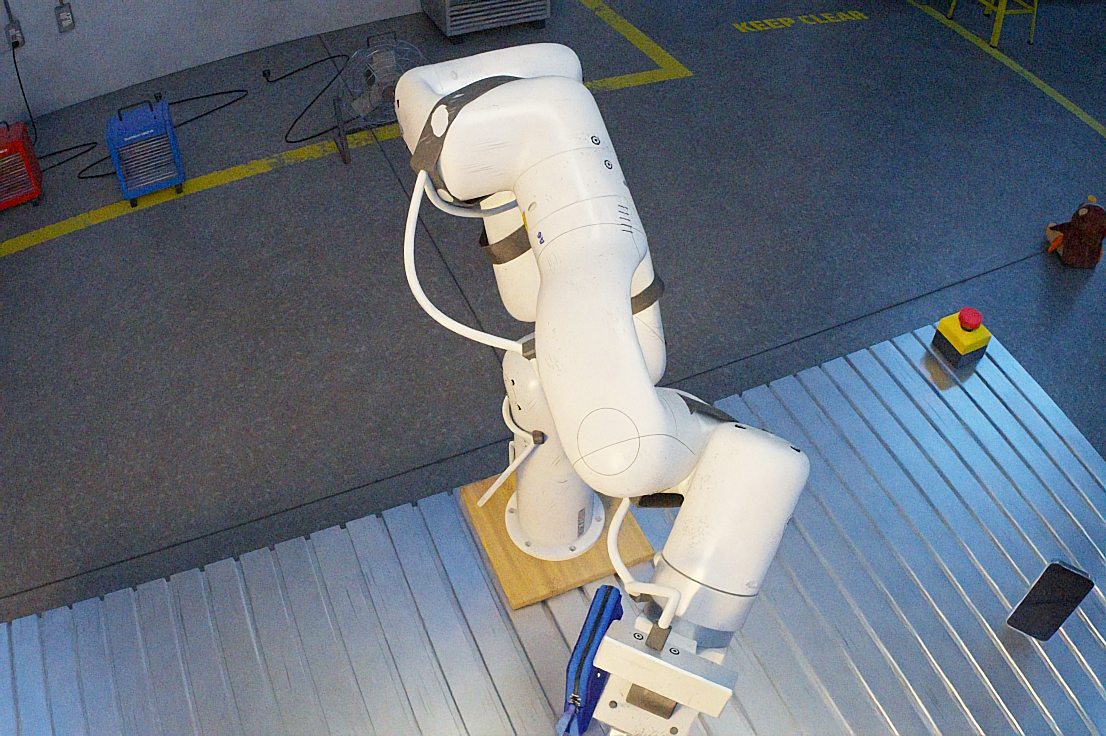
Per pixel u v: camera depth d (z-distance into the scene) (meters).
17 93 3.411
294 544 1.119
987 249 2.796
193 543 2.000
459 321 2.530
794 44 3.857
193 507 2.073
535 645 1.024
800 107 3.423
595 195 0.639
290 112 3.396
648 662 0.537
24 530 2.000
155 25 3.531
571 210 0.637
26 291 2.660
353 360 2.424
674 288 2.628
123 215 2.939
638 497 0.620
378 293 2.616
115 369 2.402
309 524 2.048
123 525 2.027
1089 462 1.194
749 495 0.569
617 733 0.622
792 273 2.682
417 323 2.525
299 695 0.970
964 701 0.944
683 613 0.584
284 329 2.512
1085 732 0.892
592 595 1.071
